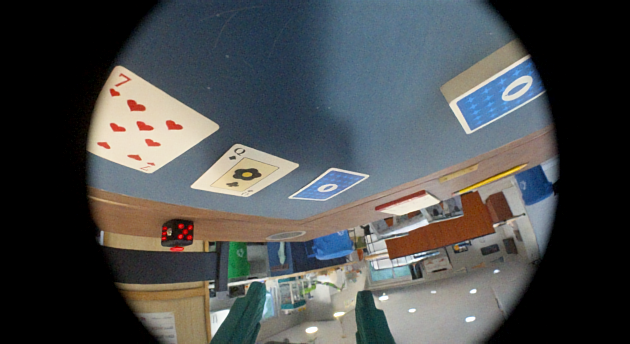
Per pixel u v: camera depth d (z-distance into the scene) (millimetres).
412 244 1476
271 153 162
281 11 73
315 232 549
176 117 108
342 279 6603
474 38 95
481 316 3041
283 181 215
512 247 6309
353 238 7777
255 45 83
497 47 101
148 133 113
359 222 535
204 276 495
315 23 80
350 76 108
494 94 119
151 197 192
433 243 1400
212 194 212
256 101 112
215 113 114
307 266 3699
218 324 3671
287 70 98
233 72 93
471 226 1294
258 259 4802
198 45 77
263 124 130
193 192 199
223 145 141
